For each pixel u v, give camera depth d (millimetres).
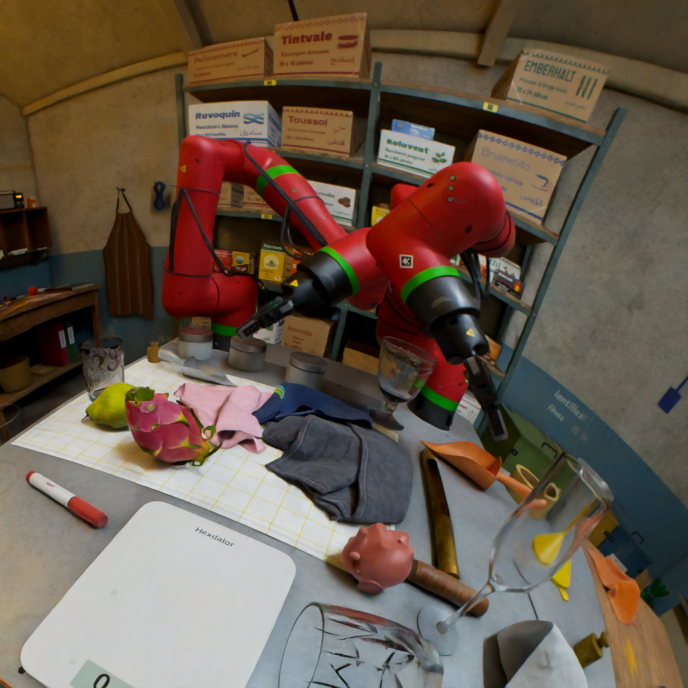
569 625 235
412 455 422
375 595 291
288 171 307
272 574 289
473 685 228
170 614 274
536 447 761
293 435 392
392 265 230
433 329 253
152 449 369
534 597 267
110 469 409
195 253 544
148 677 247
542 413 828
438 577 268
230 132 521
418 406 672
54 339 2082
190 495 374
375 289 371
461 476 398
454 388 544
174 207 464
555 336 486
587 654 187
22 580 325
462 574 296
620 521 520
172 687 242
